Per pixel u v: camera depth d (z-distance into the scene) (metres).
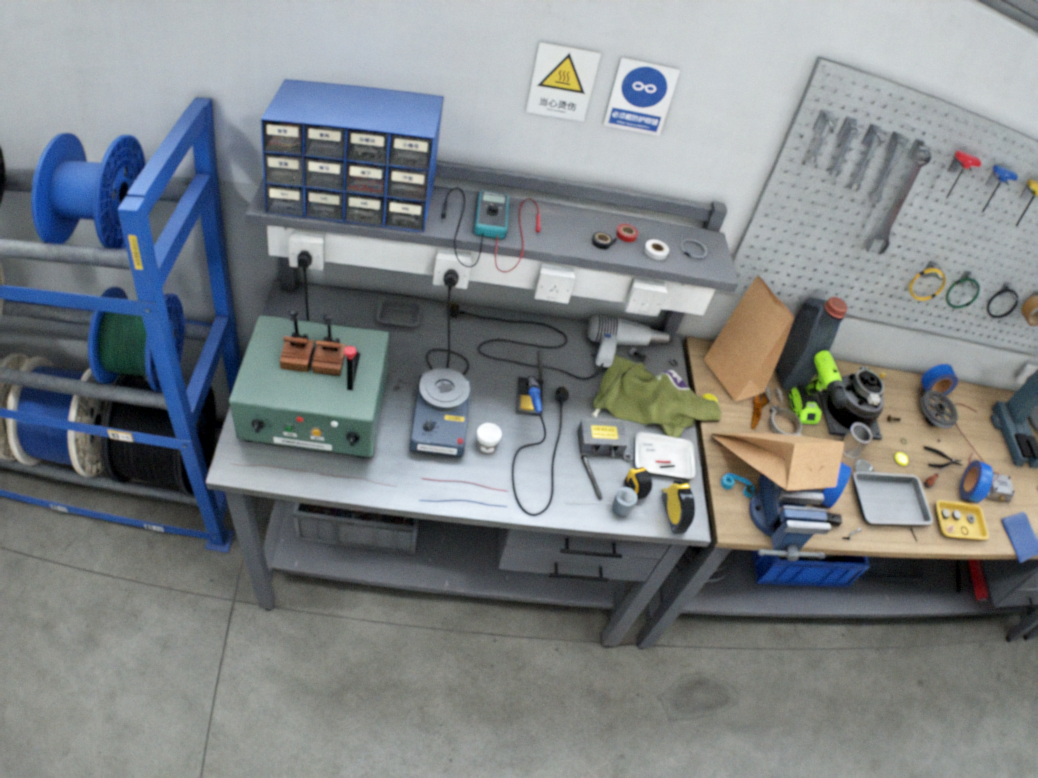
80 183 1.618
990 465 2.282
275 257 2.196
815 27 1.612
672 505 1.908
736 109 1.803
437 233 1.817
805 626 2.731
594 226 1.946
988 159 1.812
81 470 2.309
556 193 1.974
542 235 1.882
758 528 1.960
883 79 1.678
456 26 1.659
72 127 1.811
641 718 2.403
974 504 2.152
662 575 2.120
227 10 1.598
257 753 2.093
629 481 1.947
